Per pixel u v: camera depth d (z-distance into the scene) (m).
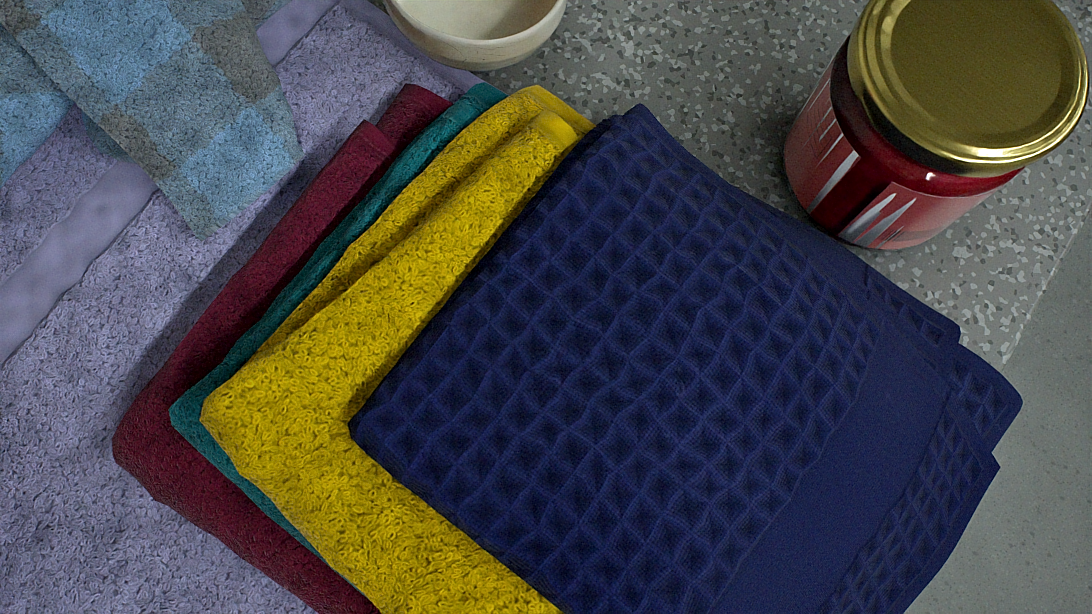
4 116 0.267
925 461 0.256
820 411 0.234
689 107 0.315
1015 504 1.173
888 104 0.226
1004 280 0.299
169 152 0.288
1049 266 0.301
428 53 0.287
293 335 0.227
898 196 0.250
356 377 0.228
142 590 0.259
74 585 0.259
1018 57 0.231
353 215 0.271
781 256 0.248
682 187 0.250
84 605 0.257
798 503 0.229
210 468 0.252
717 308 0.231
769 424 0.228
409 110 0.296
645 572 0.212
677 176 0.253
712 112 0.315
